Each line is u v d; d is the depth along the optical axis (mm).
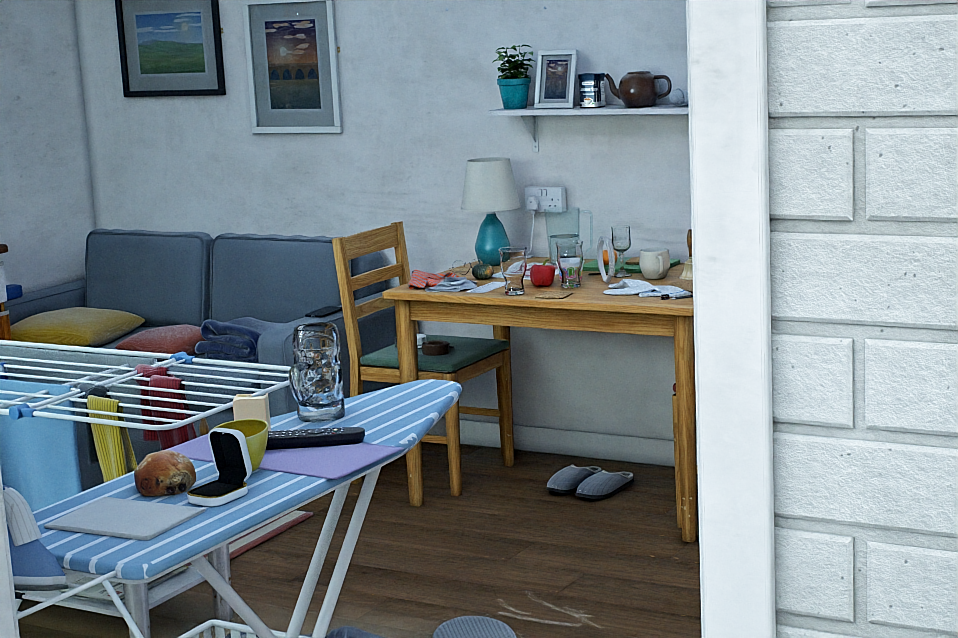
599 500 5425
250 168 6454
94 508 2576
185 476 2653
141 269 6439
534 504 5418
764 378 1180
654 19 5476
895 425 1154
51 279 6717
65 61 6718
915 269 1125
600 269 5312
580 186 5739
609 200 5693
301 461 2794
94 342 6049
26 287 6598
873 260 1138
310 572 3021
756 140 1147
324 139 6248
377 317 5917
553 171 5780
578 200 5753
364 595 4669
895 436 1160
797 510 1205
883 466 1165
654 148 5569
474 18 5818
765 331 1173
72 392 3397
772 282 1179
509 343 5943
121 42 6631
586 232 5763
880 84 1111
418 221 6107
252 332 5675
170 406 3465
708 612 1240
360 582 4776
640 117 5572
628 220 5671
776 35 1141
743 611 1225
